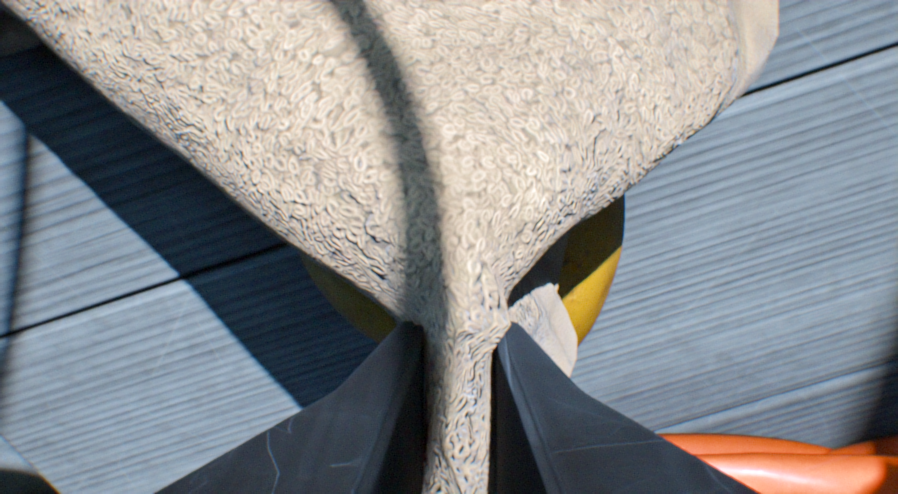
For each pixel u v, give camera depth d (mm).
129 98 162
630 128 156
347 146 138
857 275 386
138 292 354
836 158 349
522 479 106
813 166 350
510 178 137
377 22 146
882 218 369
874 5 313
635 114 157
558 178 142
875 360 419
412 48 144
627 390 412
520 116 141
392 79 140
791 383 422
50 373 369
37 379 370
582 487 89
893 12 315
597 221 269
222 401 389
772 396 430
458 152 136
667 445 98
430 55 143
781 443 433
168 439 399
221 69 148
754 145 341
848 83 330
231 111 146
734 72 177
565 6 156
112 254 338
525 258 140
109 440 395
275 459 95
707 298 385
